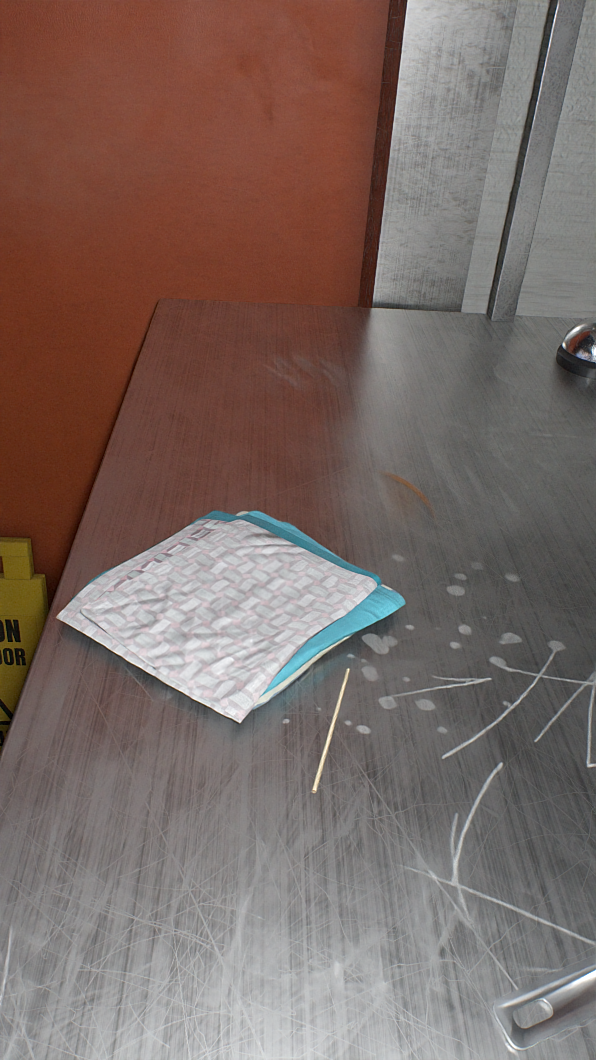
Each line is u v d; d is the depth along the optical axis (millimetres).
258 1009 307
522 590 535
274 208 1066
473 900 349
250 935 331
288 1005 308
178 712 429
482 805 391
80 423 1260
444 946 331
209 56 954
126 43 944
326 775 401
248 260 1108
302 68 965
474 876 359
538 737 429
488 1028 305
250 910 340
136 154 1020
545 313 1166
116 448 662
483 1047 299
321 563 520
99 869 351
